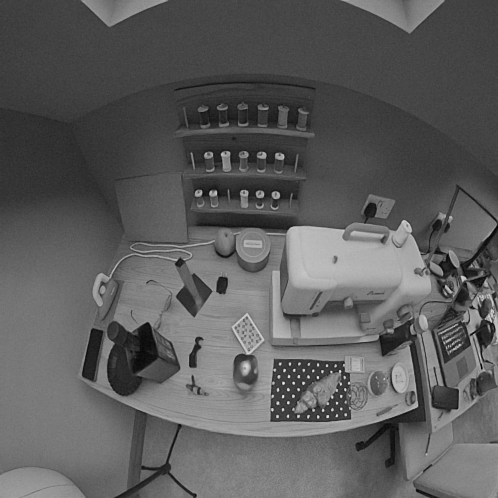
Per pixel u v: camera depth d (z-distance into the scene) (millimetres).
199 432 959
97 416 580
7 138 204
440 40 105
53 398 372
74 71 229
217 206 629
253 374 373
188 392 465
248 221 756
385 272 304
